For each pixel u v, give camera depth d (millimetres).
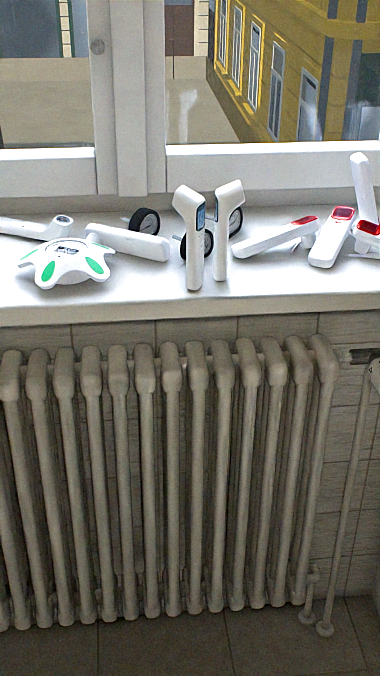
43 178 1228
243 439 1279
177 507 1349
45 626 1486
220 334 1313
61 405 1192
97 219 1263
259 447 1359
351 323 1332
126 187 1238
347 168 1279
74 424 1225
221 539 1407
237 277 1082
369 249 1170
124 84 1146
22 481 1269
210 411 1352
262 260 1132
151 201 1297
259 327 1314
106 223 1248
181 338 1308
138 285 1058
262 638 1665
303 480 1410
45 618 1475
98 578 1629
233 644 1651
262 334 1323
